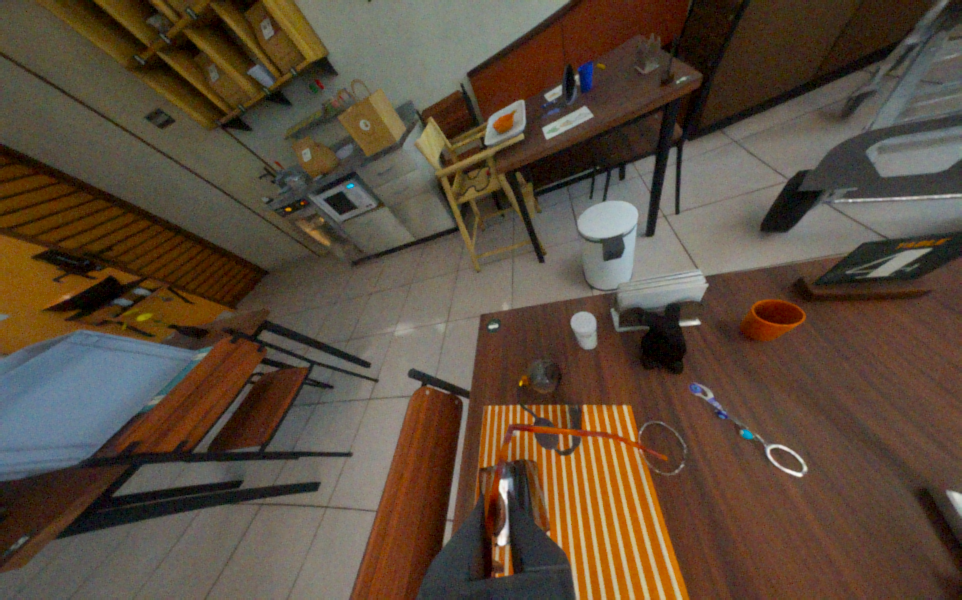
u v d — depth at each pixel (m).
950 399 0.314
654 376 0.411
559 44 1.671
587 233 1.102
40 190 2.798
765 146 1.521
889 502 0.289
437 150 1.423
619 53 1.312
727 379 0.375
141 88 2.170
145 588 1.501
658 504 0.330
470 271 1.975
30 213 2.733
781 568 0.285
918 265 0.343
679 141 1.183
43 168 2.814
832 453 0.312
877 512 0.287
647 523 0.326
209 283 3.461
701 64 1.056
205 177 2.711
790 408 0.340
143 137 2.465
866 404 0.325
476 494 0.416
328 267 3.228
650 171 1.798
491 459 0.436
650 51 1.083
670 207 1.534
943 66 1.400
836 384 0.340
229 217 3.117
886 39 1.454
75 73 2.172
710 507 0.317
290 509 1.396
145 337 2.948
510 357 0.539
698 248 1.304
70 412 0.990
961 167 0.834
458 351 1.547
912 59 1.202
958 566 0.268
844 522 0.289
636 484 0.347
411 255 2.531
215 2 1.571
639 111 0.947
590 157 1.898
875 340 0.353
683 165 1.699
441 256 2.286
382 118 1.608
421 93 1.951
